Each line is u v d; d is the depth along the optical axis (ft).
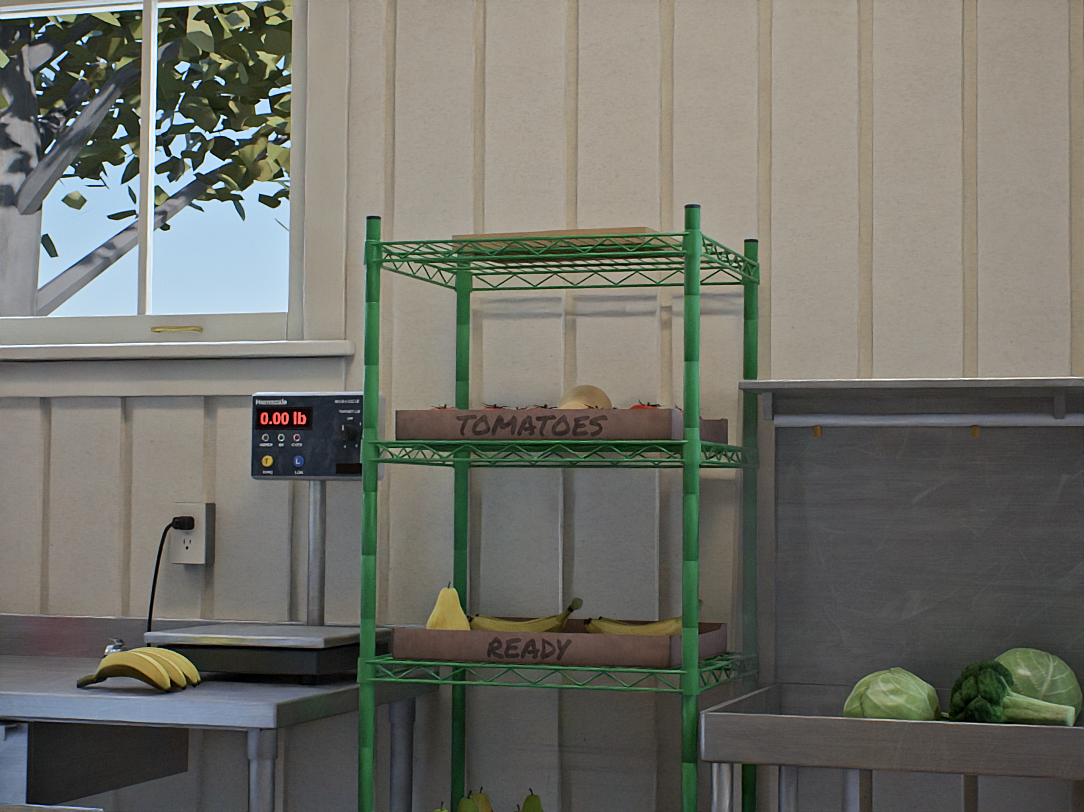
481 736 12.405
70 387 13.311
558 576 12.312
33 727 10.848
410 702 12.238
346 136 12.821
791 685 11.660
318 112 12.879
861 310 11.896
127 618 13.015
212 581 13.044
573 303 12.422
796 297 11.968
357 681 10.967
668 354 12.228
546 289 12.430
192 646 11.479
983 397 11.423
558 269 12.413
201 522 12.873
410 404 12.655
